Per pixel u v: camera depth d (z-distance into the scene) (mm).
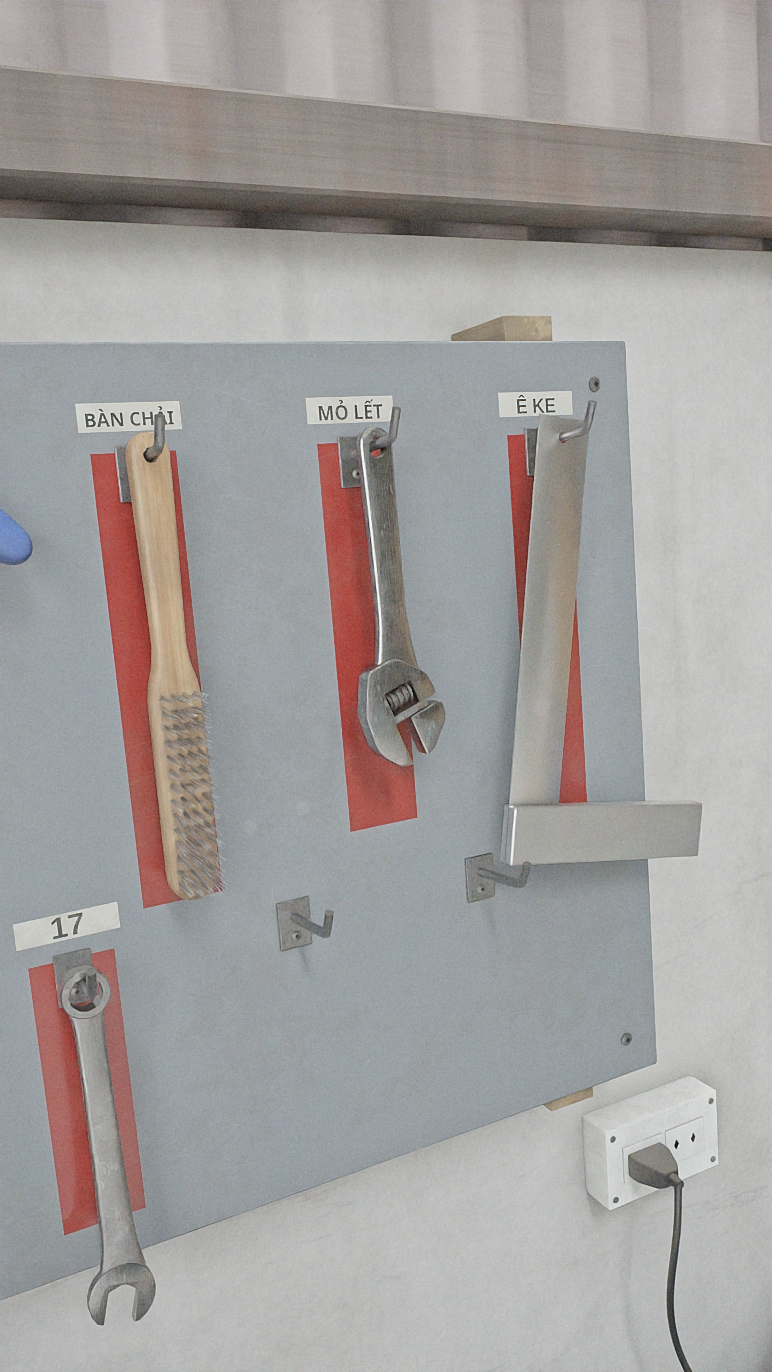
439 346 720
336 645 708
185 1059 692
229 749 684
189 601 662
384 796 735
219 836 687
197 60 725
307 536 692
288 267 765
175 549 618
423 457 723
